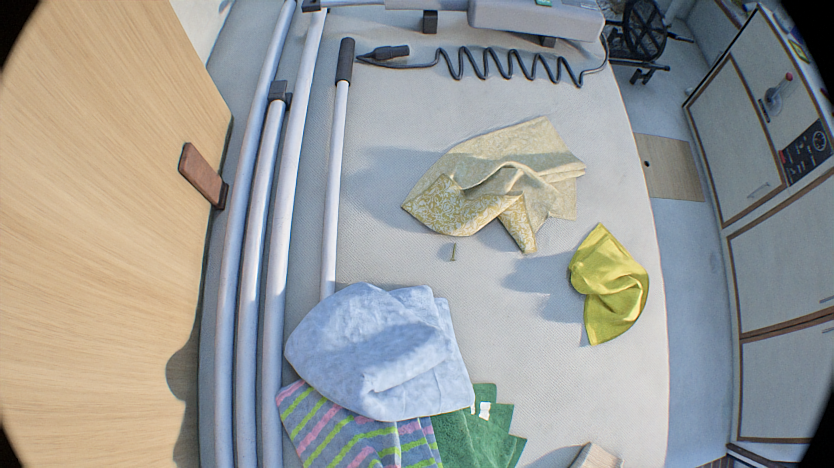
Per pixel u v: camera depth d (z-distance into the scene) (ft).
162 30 1.132
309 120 1.971
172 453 1.237
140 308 1.174
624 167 1.906
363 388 1.226
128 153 1.077
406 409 1.309
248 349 1.546
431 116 1.975
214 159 1.766
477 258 1.758
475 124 1.963
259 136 1.896
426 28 2.112
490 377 1.606
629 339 1.642
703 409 4.049
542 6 1.853
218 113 1.755
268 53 2.030
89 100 0.823
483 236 1.787
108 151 0.964
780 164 3.294
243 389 1.492
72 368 0.772
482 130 1.952
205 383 1.580
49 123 0.666
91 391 0.841
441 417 1.384
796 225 3.059
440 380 1.443
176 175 1.422
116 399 0.961
